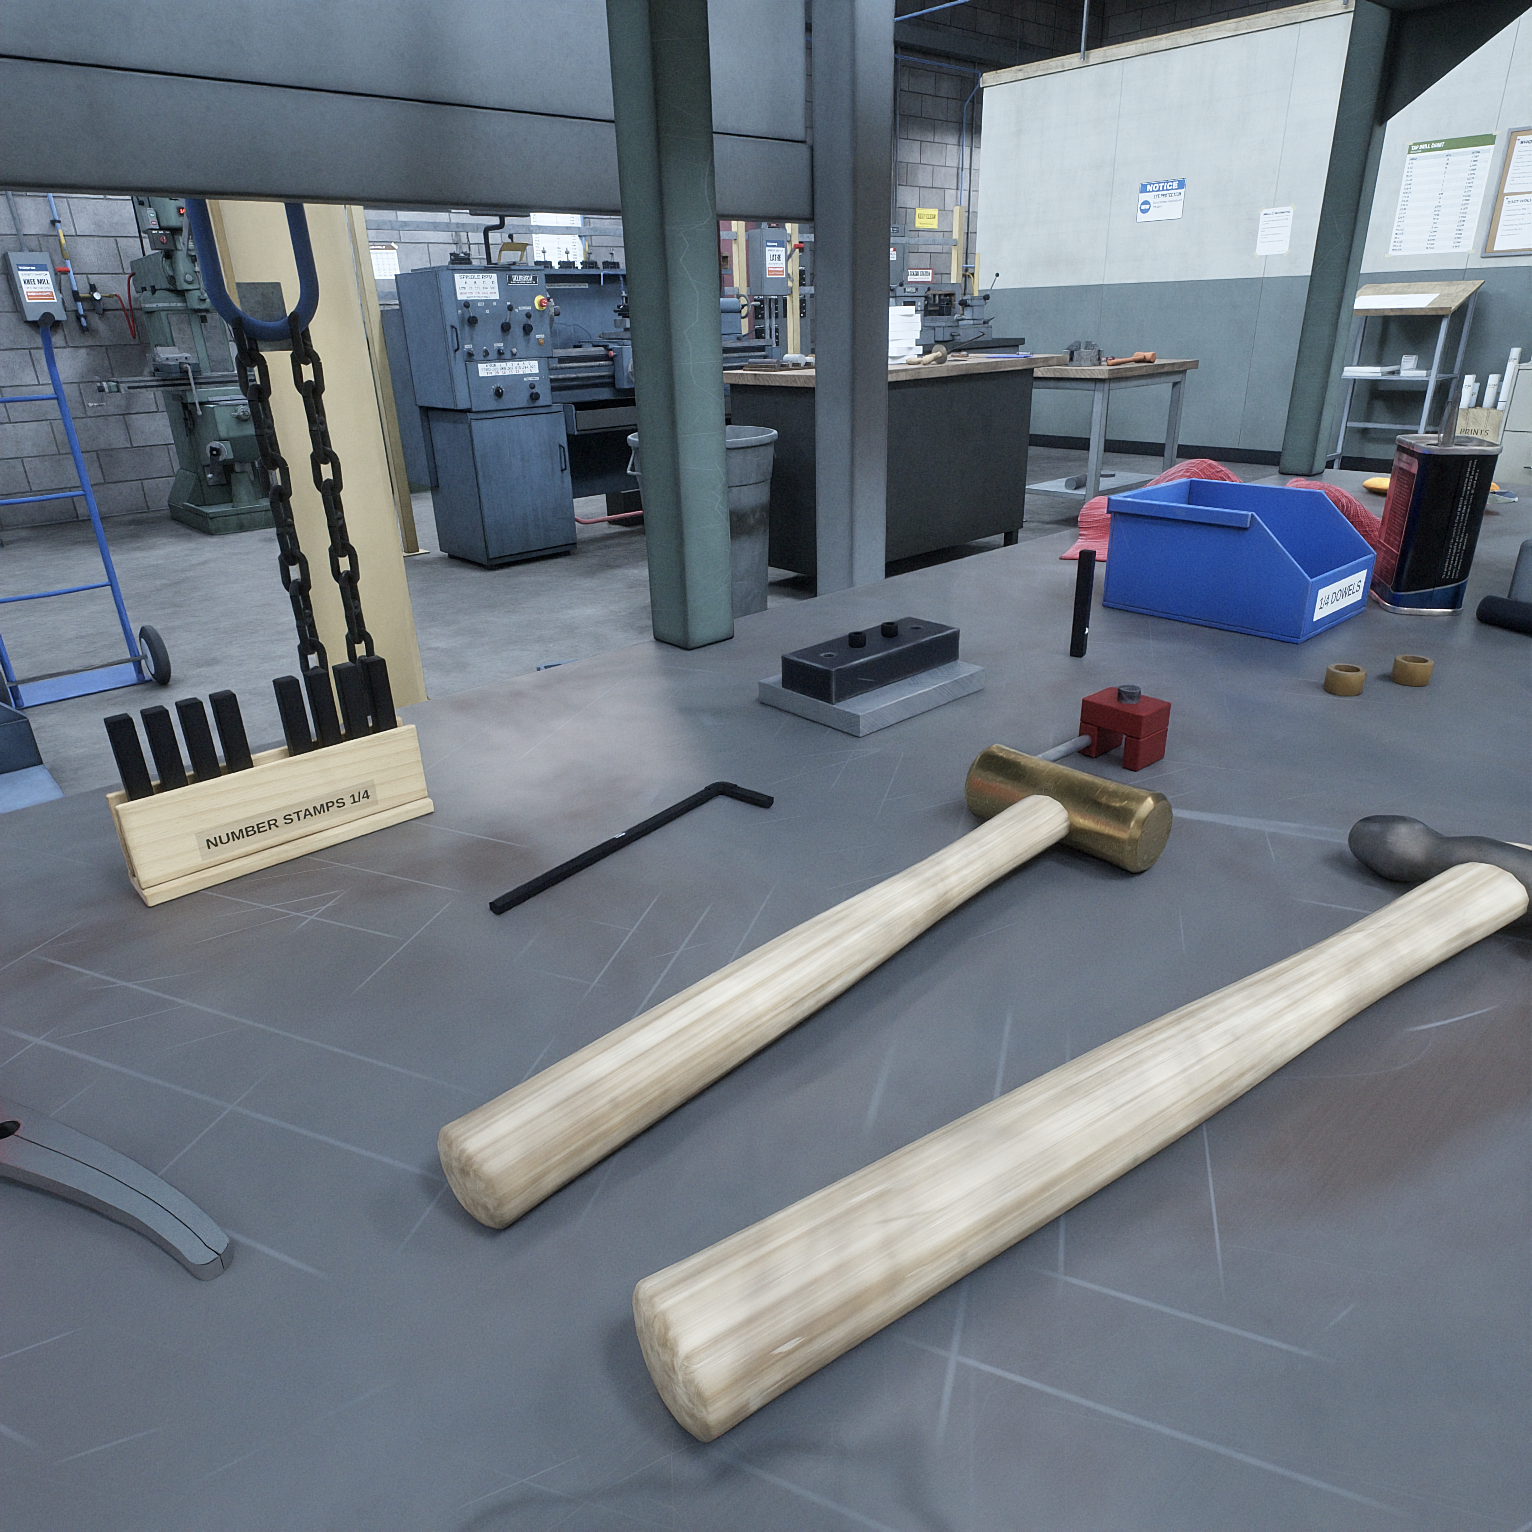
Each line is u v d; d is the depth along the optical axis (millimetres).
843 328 928
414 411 4953
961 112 10783
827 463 990
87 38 559
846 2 830
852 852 412
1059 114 7795
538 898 386
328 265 1975
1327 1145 263
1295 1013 278
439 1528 186
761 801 450
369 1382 211
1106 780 395
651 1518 186
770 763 496
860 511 992
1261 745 499
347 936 366
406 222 4916
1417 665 563
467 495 4886
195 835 395
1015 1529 183
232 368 6282
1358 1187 251
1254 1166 258
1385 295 6338
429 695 3335
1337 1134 267
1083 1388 206
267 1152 271
